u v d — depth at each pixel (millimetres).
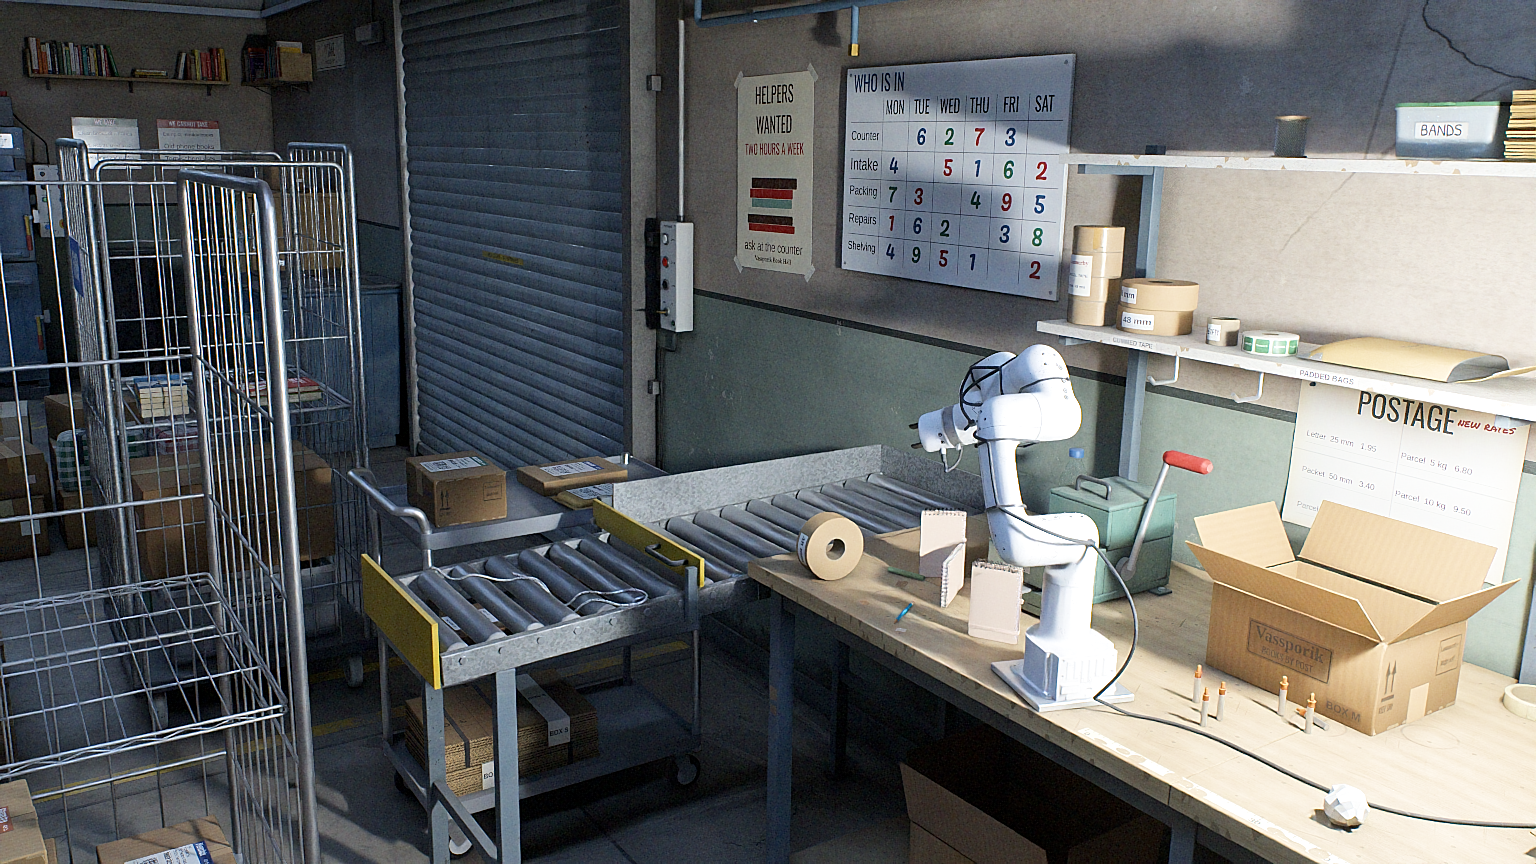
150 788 3374
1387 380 1925
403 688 4018
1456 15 2066
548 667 4199
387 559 5250
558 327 5181
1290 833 1591
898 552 2672
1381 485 2261
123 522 3460
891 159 3314
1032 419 1945
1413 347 2022
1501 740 1858
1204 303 2545
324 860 3052
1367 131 2216
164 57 8918
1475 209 2074
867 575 2526
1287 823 1616
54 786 3375
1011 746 3092
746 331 4043
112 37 8714
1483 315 2081
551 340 5249
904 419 3405
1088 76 2736
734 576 2640
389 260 7267
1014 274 2975
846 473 3324
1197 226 2539
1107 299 2460
